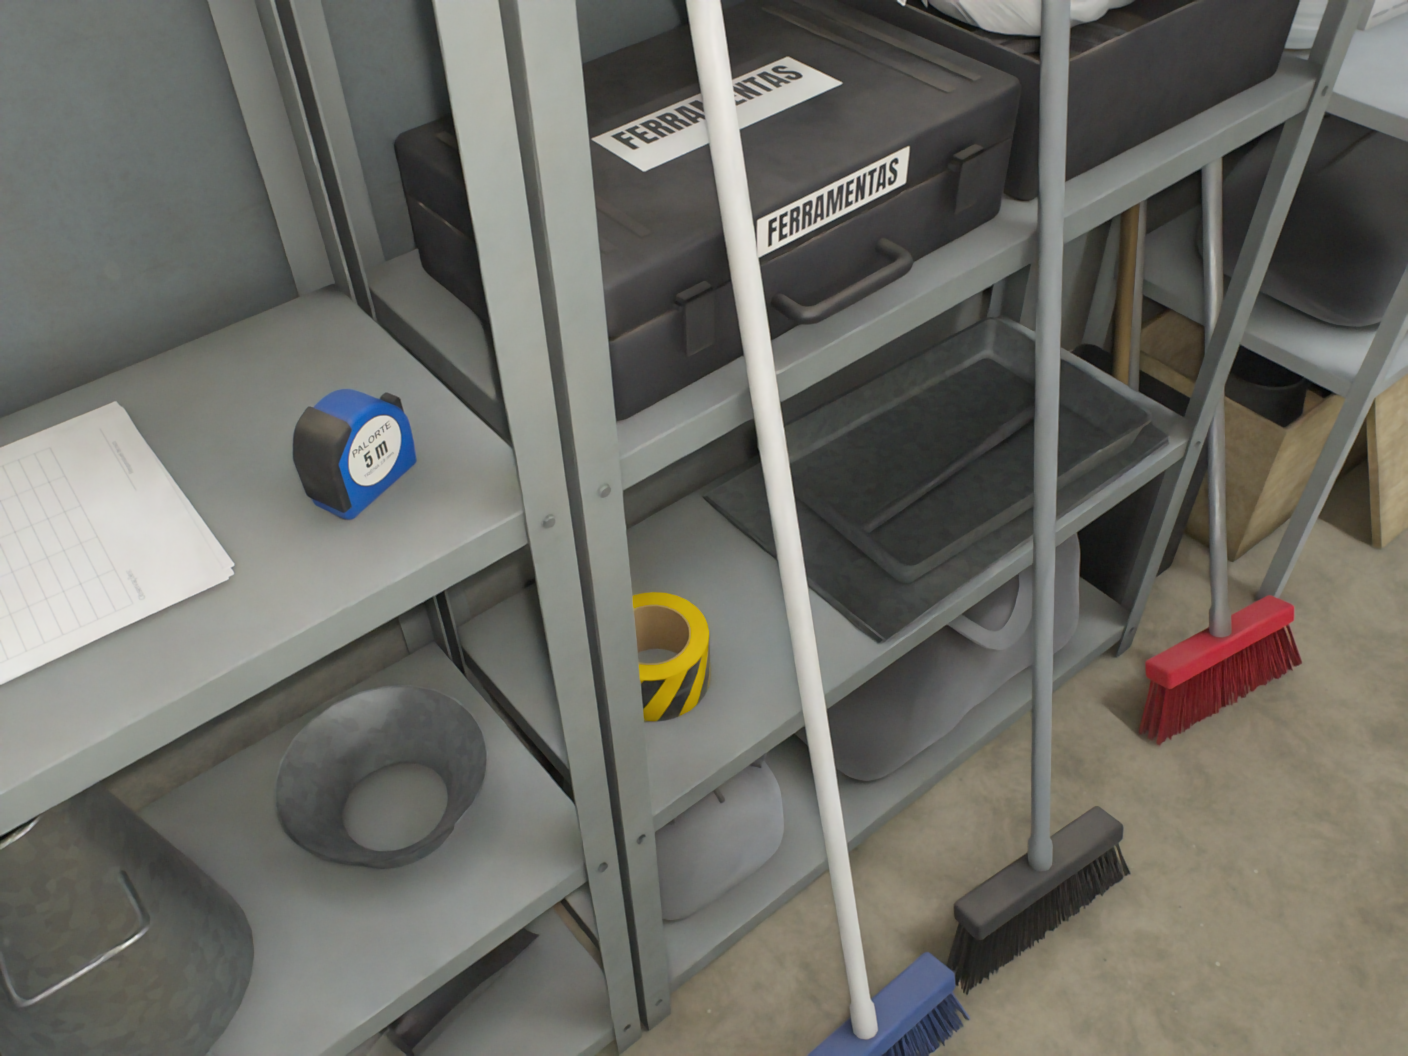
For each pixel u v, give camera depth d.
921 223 0.985
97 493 0.837
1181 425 1.557
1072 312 1.896
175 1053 1.014
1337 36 1.181
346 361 0.941
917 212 0.974
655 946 1.346
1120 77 1.051
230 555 0.799
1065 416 1.565
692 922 1.490
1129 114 1.092
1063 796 1.680
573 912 1.516
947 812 1.667
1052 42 0.940
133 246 0.910
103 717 0.711
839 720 1.537
